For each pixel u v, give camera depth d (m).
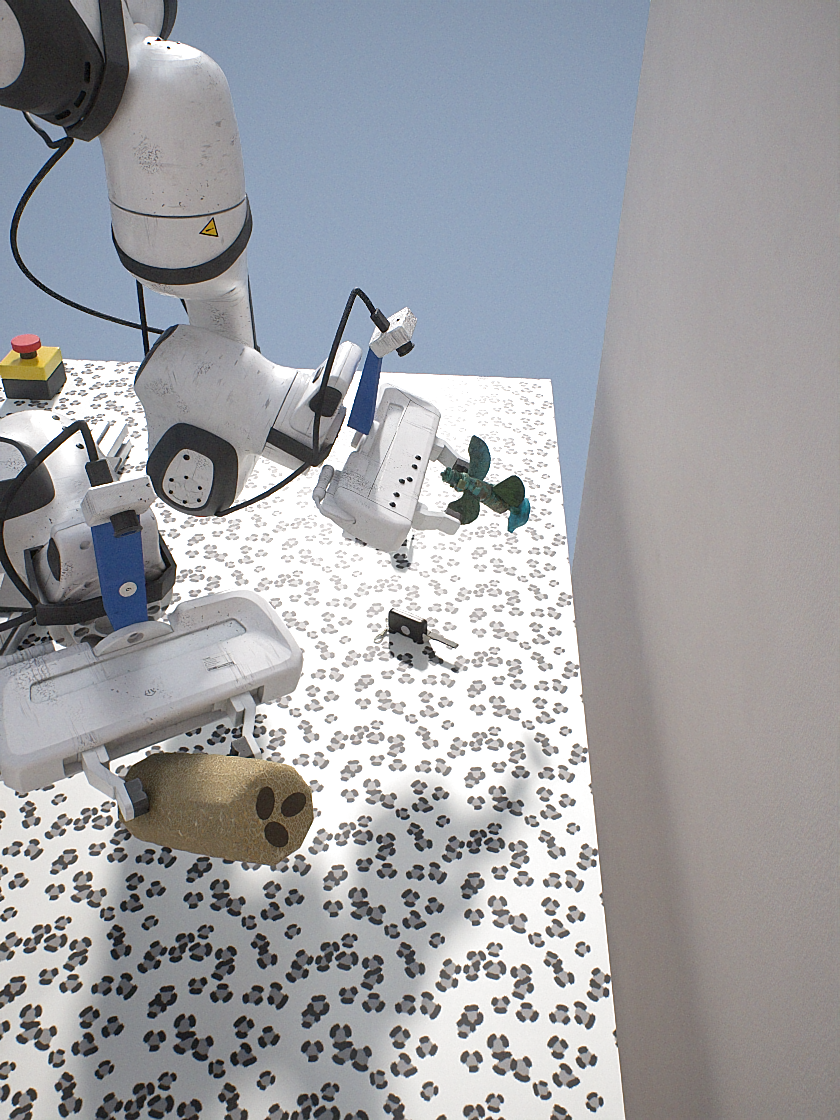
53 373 1.433
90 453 0.569
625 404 1.240
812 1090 0.488
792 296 0.592
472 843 0.830
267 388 0.876
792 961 0.527
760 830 0.594
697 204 0.878
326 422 0.872
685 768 0.800
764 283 0.653
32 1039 0.692
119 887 0.790
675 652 0.863
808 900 0.508
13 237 0.837
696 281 0.864
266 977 0.732
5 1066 0.677
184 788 0.578
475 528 1.195
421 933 0.763
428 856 0.819
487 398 1.461
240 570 1.121
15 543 0.665
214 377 0.864
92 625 0.664
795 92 0.609
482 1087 0.672
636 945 0.964
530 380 1.510
